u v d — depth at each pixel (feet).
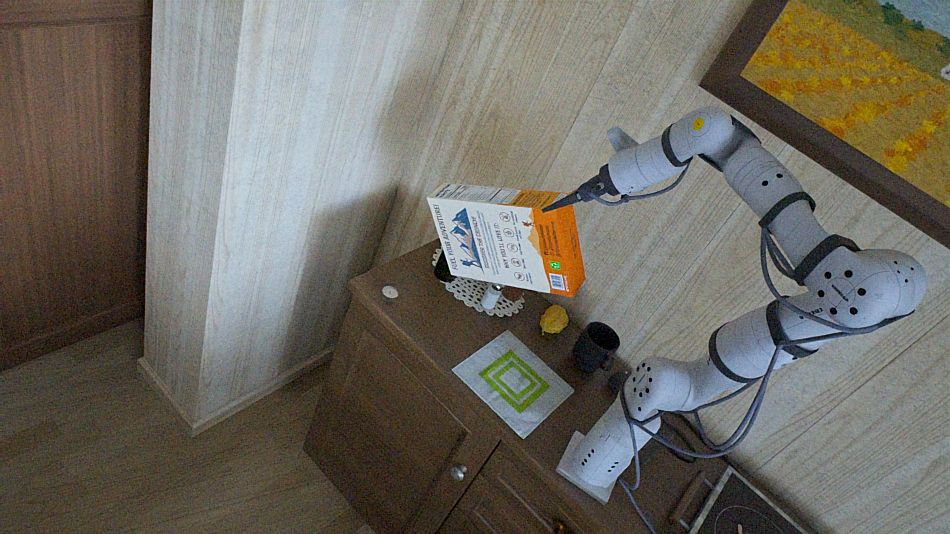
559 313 5.090
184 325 5.666
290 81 4.266
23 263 5.194
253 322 5.929
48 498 5.570
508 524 4.781
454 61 5.337
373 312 4.789
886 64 3.438
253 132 4.322
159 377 6.522
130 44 4.638
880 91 3.497
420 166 6.001
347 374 5.412
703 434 3.413
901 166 3.554
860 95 3.562
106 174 5.223
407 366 4.860
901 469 4.173
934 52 3.291
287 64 4.146
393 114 5.402
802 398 4.436
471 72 5.267
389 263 5.134
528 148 5.168
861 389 4.163
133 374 6.684
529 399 4.594
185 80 4.269
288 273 5.822
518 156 5.257
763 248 2.764
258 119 4.277
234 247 4.988
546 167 5.121
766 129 3.910
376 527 6.033
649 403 3.606
